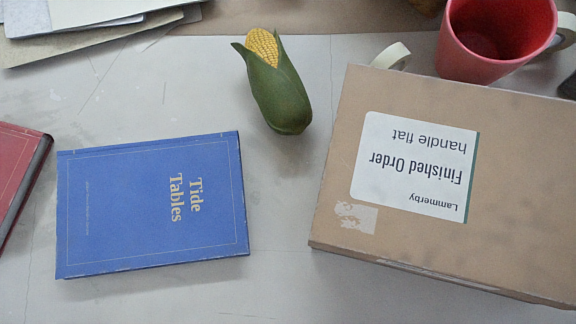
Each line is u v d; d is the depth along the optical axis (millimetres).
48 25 606
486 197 456
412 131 475
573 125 471
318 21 621
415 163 467
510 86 590
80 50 622
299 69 606
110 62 617
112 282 547
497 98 480
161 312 537
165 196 547
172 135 589
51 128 597
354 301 532
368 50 609
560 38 572
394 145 472
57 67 617
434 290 533
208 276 545
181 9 618
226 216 539
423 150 470
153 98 603
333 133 478
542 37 512
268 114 544
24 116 602
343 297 534
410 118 479
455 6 542
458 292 531
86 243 537
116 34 614
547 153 465
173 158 559
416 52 606
